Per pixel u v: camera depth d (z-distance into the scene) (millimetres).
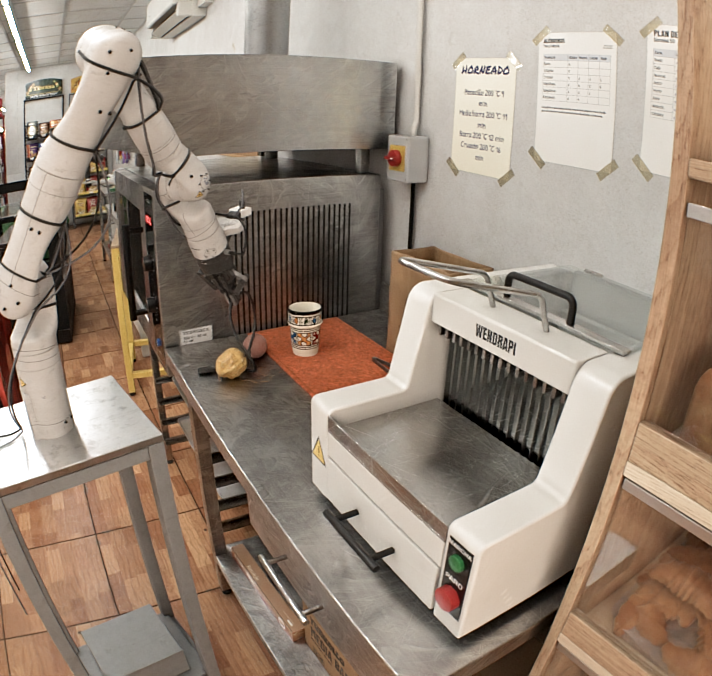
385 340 1489
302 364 1326
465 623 588
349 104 1422
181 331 1412
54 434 910
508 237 1271
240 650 1507
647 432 481
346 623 664
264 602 1470
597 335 661
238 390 1205
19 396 2455
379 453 746
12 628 1397
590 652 574
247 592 1507
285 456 985
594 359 610
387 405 843
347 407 803
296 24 1944
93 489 2169
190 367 1298
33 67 6293
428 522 611
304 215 1481
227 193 1344
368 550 773
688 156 389
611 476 527
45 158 700
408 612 663
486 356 749
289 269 1518
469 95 1267
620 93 911
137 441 932
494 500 655
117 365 3294
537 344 651
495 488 677
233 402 1155
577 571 584
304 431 1065
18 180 3040
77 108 672
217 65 1197
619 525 533
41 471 818
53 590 1605
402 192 1592
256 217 1410
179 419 2294
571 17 947
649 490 486
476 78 1231
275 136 1351
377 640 619
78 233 7035
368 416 830
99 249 6114
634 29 833
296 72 1309
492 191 1283
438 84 1354
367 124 1474
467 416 942
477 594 572
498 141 1225
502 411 778
